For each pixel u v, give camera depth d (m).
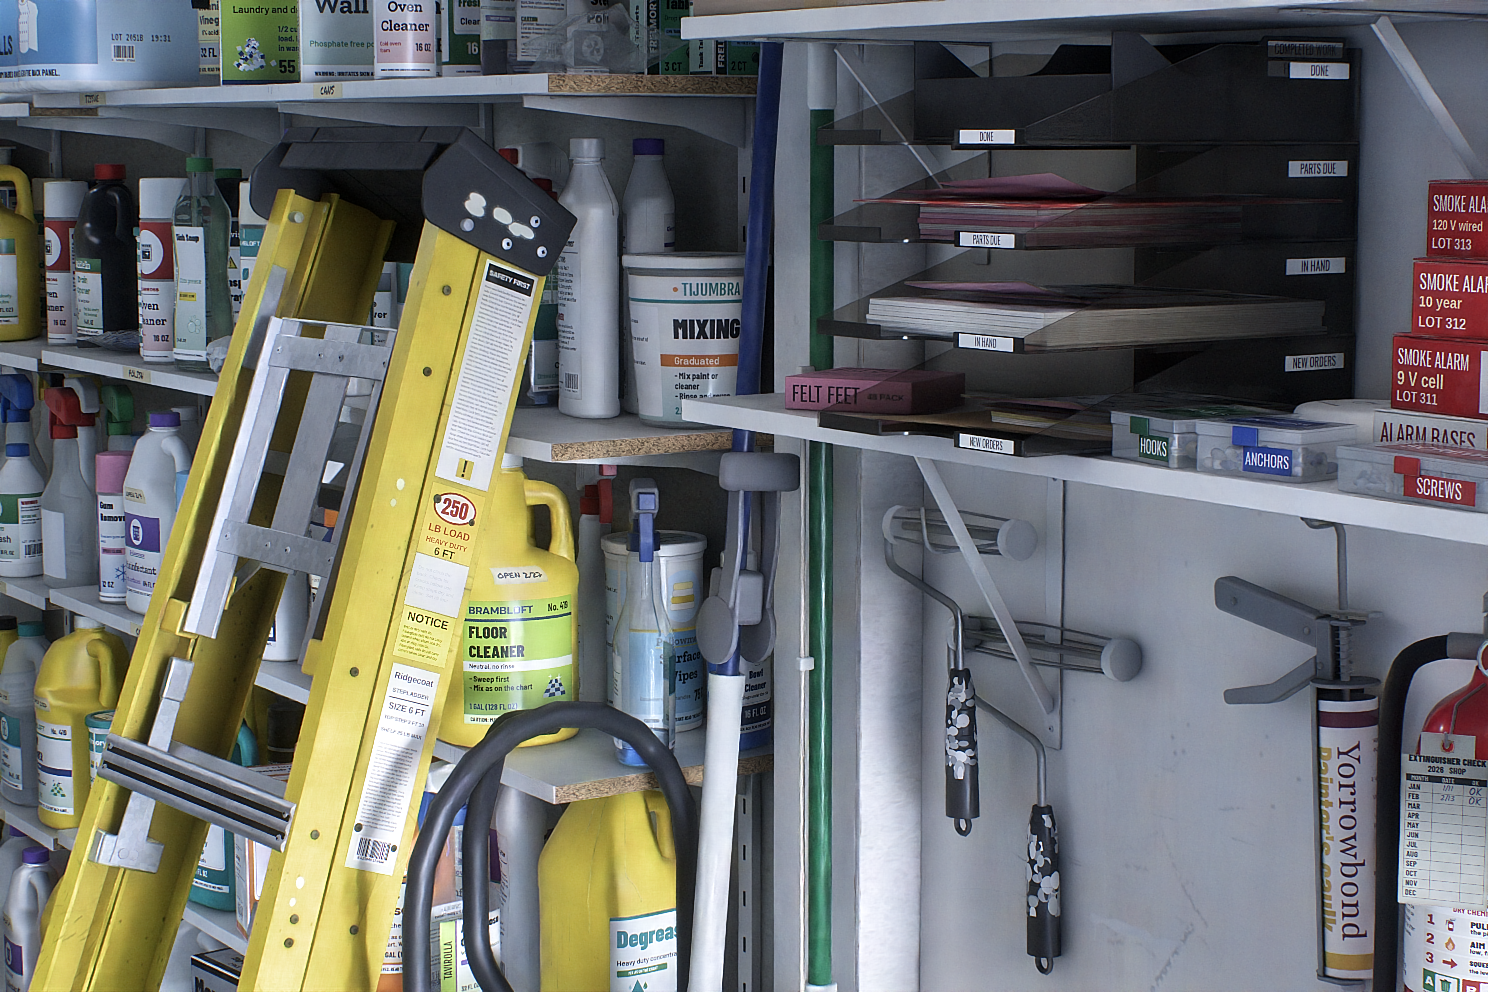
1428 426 1.847
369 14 3.033
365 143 2.724
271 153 2.855
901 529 2.545
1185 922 2.345
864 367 2.553
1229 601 2.208
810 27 2.245
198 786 2.674
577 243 2.801
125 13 3.441
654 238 2.841
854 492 2.576
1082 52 2.260
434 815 2.446
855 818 2.613
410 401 2.588
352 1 3.027
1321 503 1.804
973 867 2.586
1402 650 1.945
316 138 2.806
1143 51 1.989
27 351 3.873
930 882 2.644
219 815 2.629
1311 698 2.120
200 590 2.805
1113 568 2.390
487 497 2.647
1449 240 1.850
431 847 2.440
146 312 3.491
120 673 3.924
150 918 2.901
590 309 2.803
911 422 2.244
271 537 2.732
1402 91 2.076
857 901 2.619
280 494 2.749
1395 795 1.955
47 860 4.074
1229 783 2.288
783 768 2.709
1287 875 2.238
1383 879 1.963
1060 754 2.468
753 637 2.605
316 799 2.542
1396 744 1.950
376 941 2.590
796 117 2.611
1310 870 2.216
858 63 2.408
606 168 3.061
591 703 2.564
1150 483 1.942
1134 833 2.392
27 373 4.224
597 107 2.704
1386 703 1.948
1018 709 2.513
